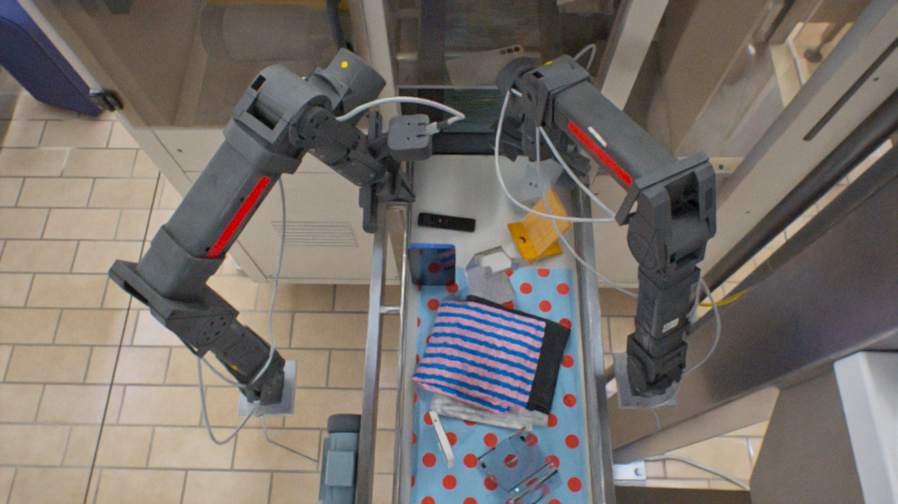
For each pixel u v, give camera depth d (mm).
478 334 1016
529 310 1076
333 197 1409
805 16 1391
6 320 2029
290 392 1014
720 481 1805
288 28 1251
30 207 2192
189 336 642
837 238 632
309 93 592
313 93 594
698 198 716
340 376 1941
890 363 597
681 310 816
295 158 649
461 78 1256
